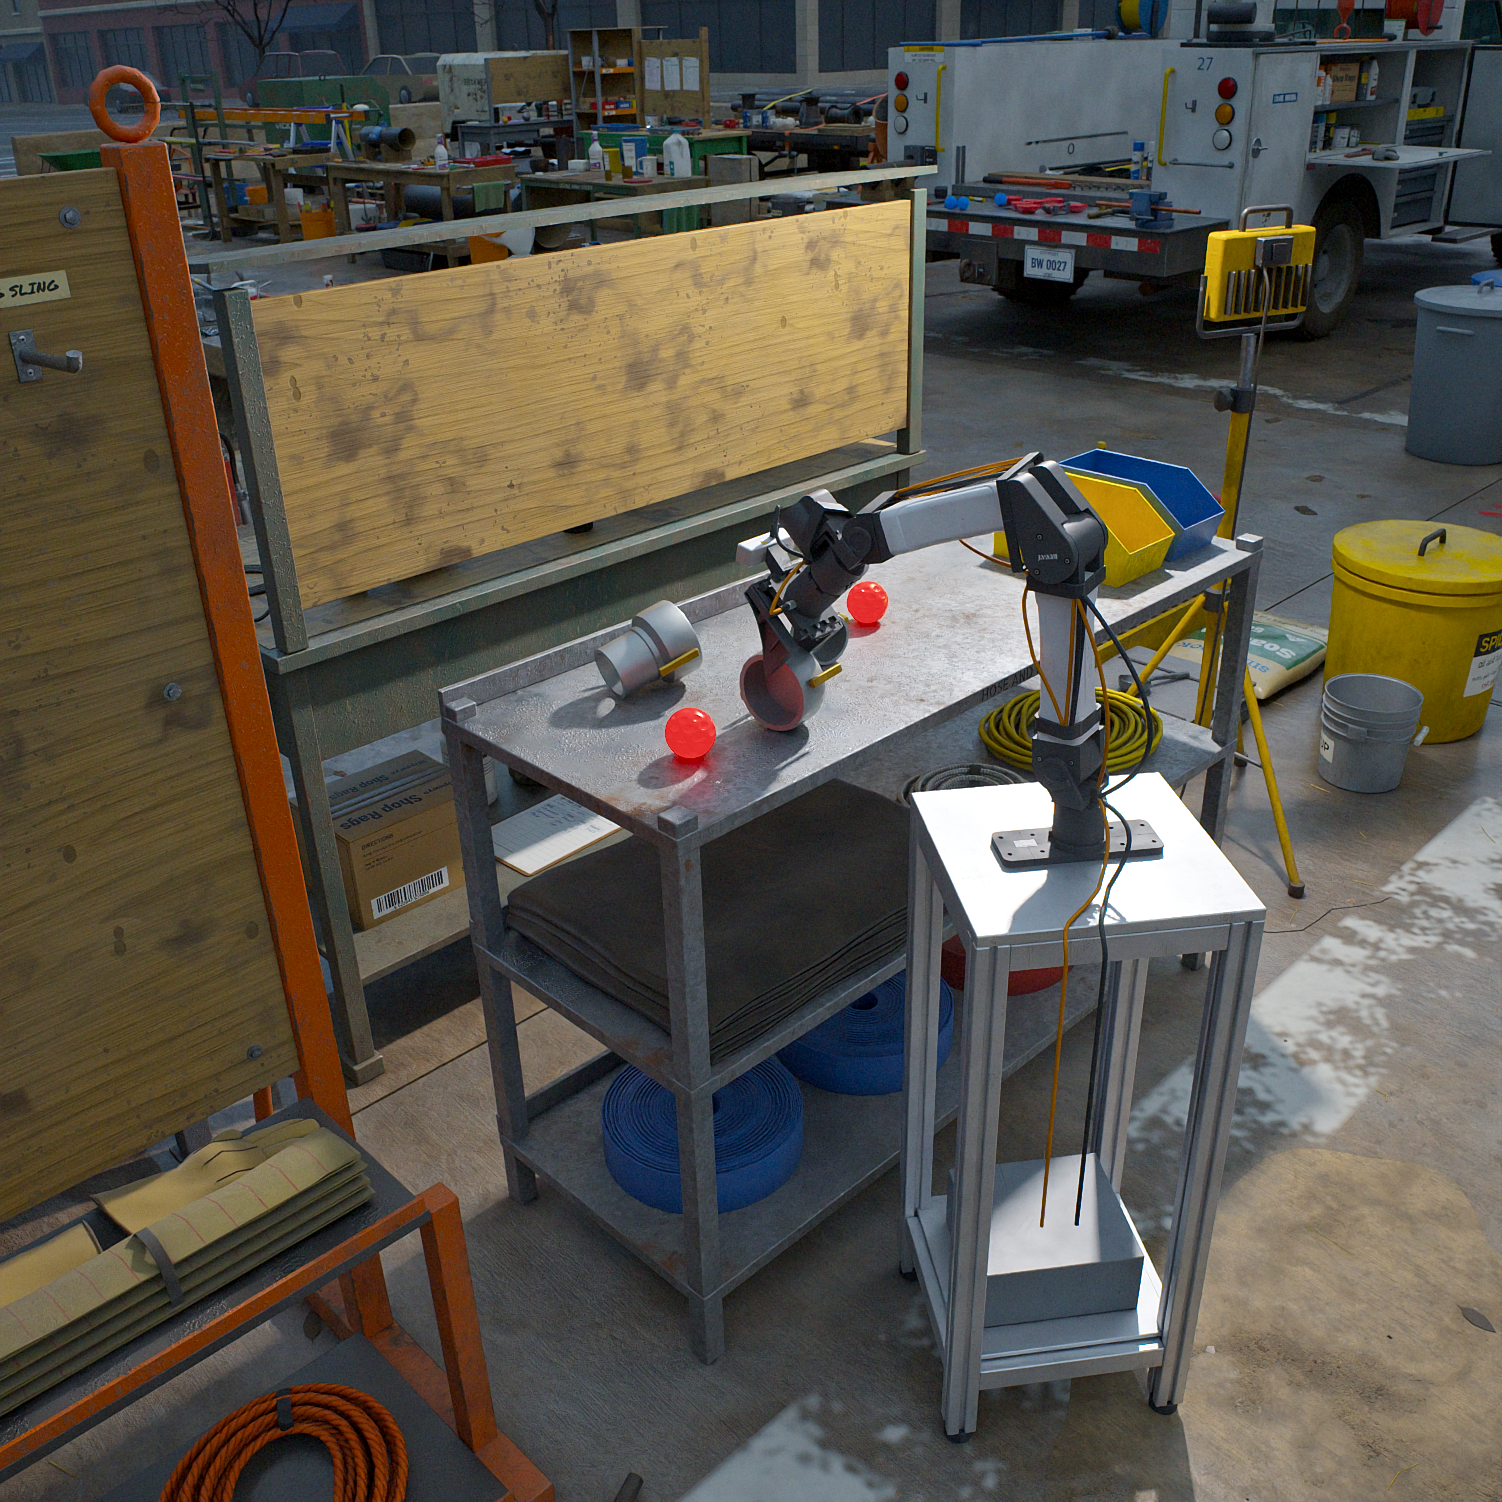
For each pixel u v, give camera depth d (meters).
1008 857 1.728
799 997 2.009
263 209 13.155
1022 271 9.388
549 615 2.689
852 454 3.241
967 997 1.668
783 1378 2.093
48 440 1.414
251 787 1.682
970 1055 1.676
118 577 1.506
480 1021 2.865
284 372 2.151
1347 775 3.592
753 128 14.798
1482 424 6.015
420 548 2.416
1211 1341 2.127
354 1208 1.708
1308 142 7.602
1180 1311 1.920
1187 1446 1.970
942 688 2.069
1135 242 7.113
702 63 12.999
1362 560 3.722
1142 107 9.563
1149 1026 2.798
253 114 13.505
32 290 1.360
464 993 2.949
